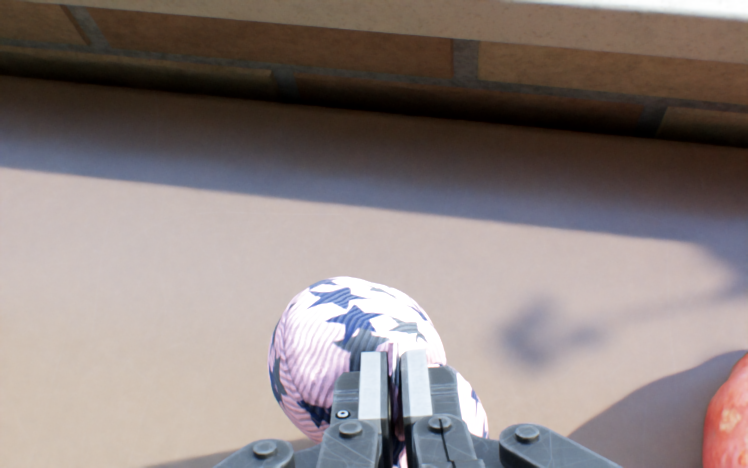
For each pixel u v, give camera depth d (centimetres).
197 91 59.9
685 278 49.6
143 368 50.3
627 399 47.7
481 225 51.5
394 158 53.3
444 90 55.0
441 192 52.4
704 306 49.0
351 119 54.4
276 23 50.6
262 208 52.9
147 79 59.3
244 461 19.1
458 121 54.0
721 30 42.2
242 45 53.4
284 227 52.4
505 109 56.1
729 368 47.8
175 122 55.3
